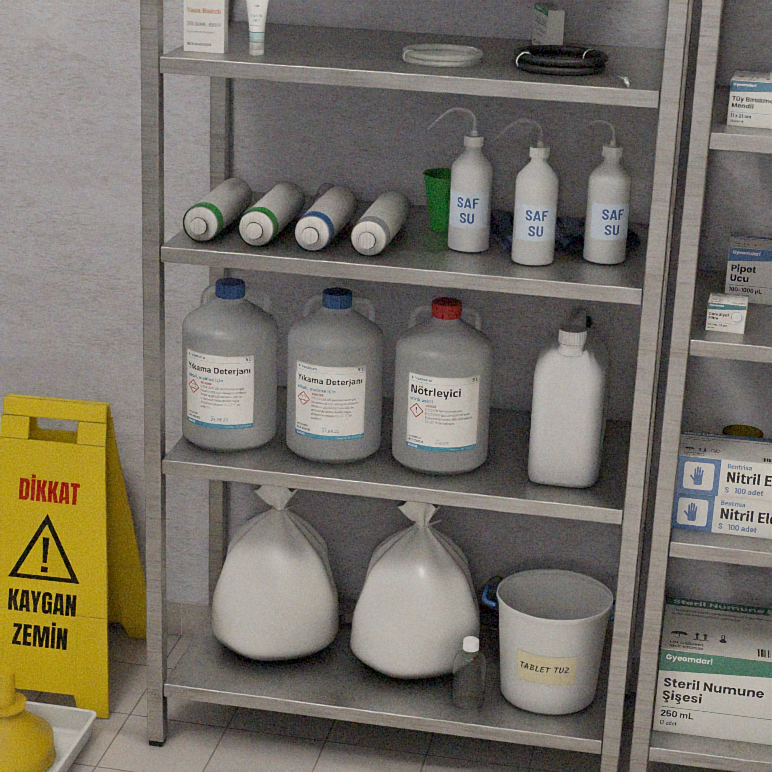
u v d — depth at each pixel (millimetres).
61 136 3564
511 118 3376
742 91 2899
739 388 3463
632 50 3240
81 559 3525
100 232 3615
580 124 3355
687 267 2941
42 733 3352
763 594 3594
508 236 3217
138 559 3735
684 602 3427
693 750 3243
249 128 3483
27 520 3536
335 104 3434
